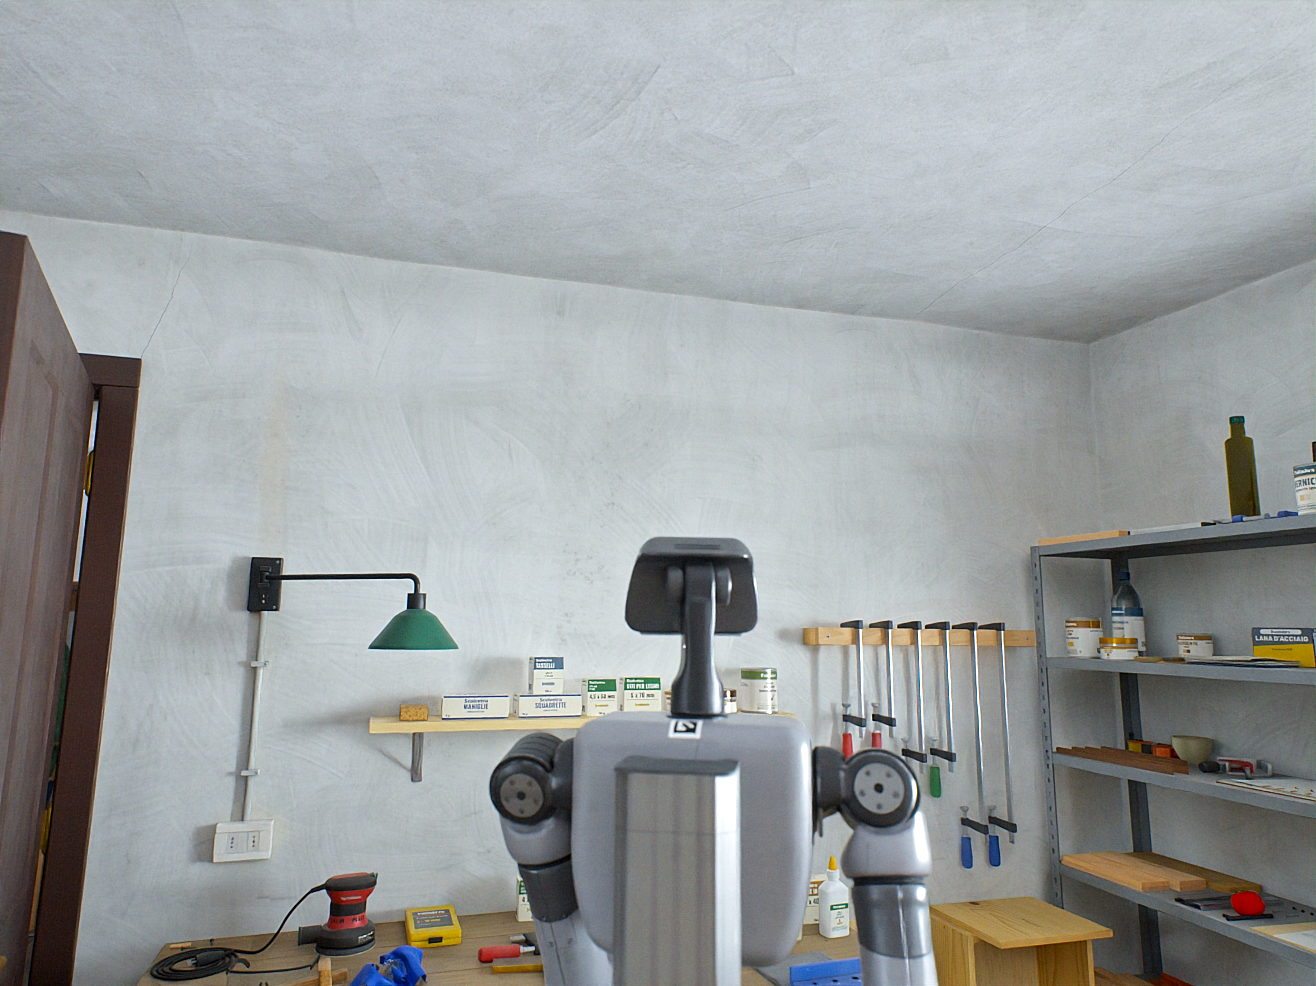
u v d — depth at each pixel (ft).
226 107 5.541
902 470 8.977
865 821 3.454
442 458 7.614
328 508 7.284
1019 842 8.731
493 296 7.948
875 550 8.737
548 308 8.095
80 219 7.028
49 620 5.783
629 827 3.072
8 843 5.125
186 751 6.723
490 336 7.882
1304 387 7.590
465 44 4.859
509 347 7.922
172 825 6.625
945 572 8.941
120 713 6.642
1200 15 4.557
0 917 5.268
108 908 6.451
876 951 3.299
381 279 7.684
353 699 7.122
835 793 3.490
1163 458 8.895
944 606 8.879
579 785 3.482
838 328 8.983
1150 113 5.432
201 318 7.216
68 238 7.000
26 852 5.818
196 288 7.240
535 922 3.874
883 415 9.002
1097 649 8.512
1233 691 8.064
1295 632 7.253
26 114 5.667
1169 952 8.570
